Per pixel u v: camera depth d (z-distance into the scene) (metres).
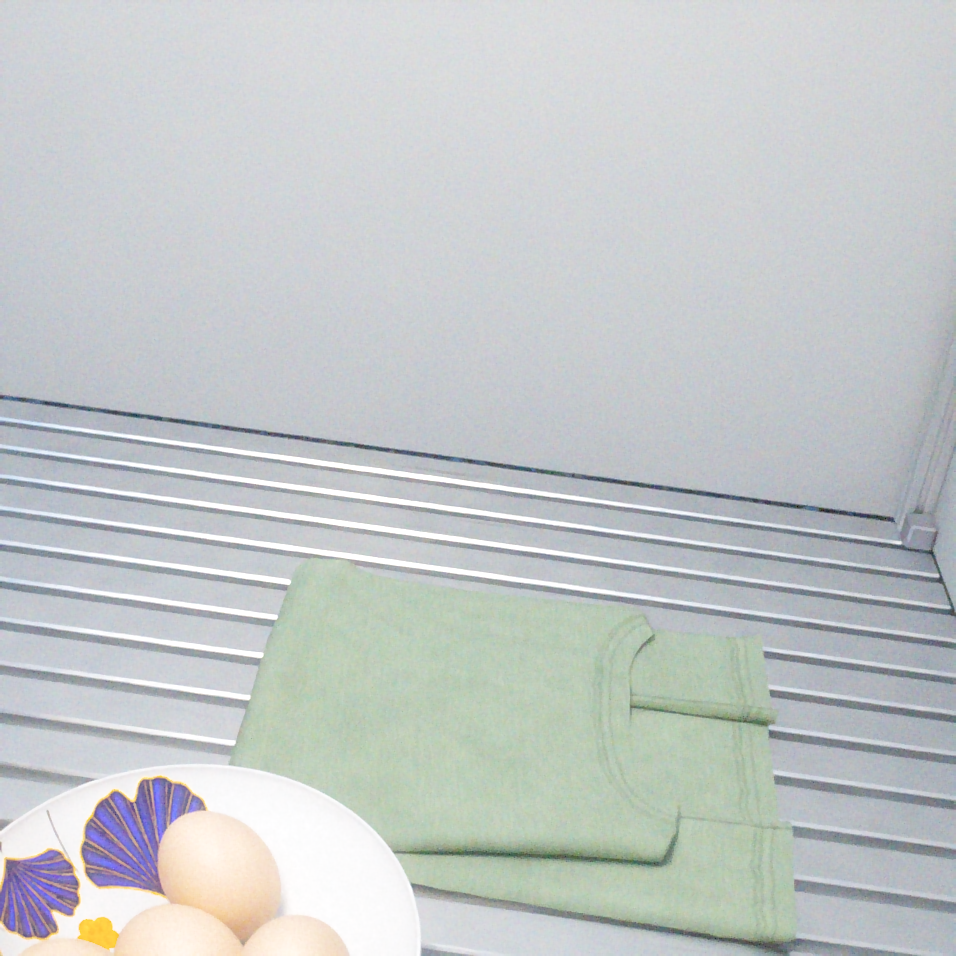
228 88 0.849
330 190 0.875
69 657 0.727
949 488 0.902
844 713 0.758
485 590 0.823
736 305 0.889
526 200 0.867
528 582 0.838
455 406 0.941
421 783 0.657
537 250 0.882
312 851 0.584
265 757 0.654
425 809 0.641
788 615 0.835
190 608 0.780
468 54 0.827
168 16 0.831
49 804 0.570
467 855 0.628
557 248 0.881
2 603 0.761
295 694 0.706
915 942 0.619
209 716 0.699
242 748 0.659
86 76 0.853
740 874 0.637
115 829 0.582
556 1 0.808
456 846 0.623
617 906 0.610
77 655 0.729
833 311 0.885
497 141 0.851
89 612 0.763
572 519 0.906
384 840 0.623
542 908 0.620
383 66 0.835
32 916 0.546
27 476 0.878
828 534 0.928
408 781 0.657
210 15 0.829
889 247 0.862
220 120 0.859
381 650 0.744
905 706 0.771
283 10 0.824
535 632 0.777
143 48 0.842
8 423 0.941
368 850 0.574
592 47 0.819
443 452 0.959
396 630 0.764
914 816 0.691
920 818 0.690
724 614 0.837
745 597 0.847
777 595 0.853
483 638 0.766
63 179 0.887
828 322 0.889
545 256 0.884
